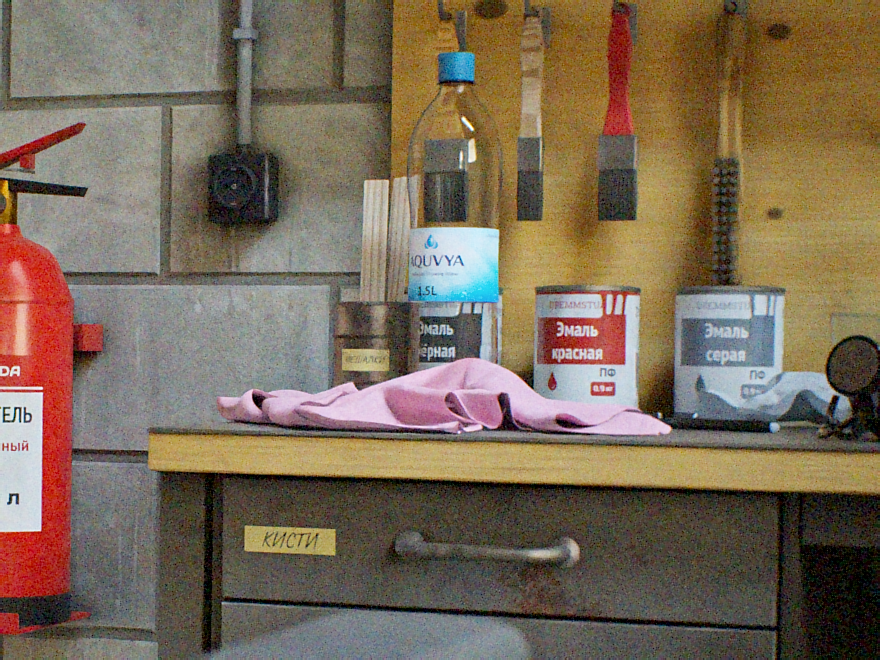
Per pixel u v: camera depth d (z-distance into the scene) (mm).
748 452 1665
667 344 2339
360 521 1790
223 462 1817
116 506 2598
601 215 2322
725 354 2190
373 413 1877
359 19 2481
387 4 2469
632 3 2346
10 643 2651
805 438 1770
